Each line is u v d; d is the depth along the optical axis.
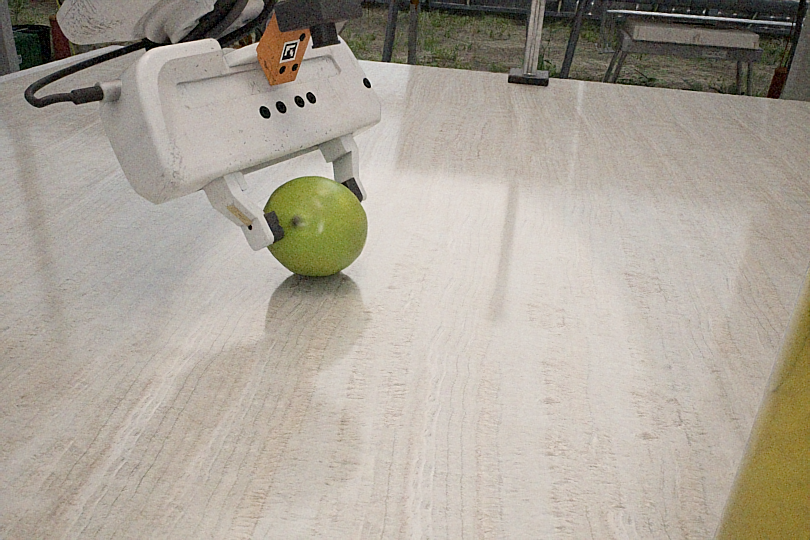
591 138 0.820
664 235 0.574
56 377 0.364
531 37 1.055
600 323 0.443
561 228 0.576
